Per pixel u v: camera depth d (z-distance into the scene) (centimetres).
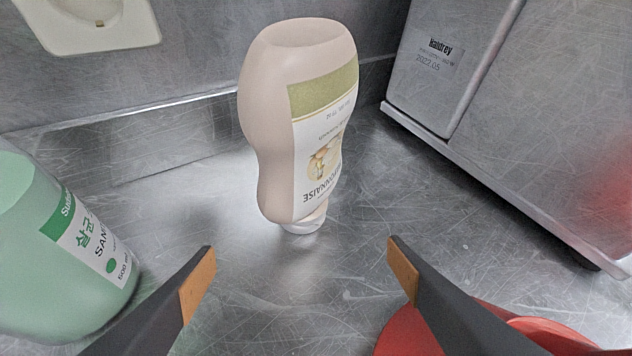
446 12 26.5
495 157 27.5
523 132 24.4
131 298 19.9
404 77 33.9
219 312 19.7
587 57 19.1
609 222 21.4
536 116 23.1
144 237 23.6
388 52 39.6
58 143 22.1
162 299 6.9
